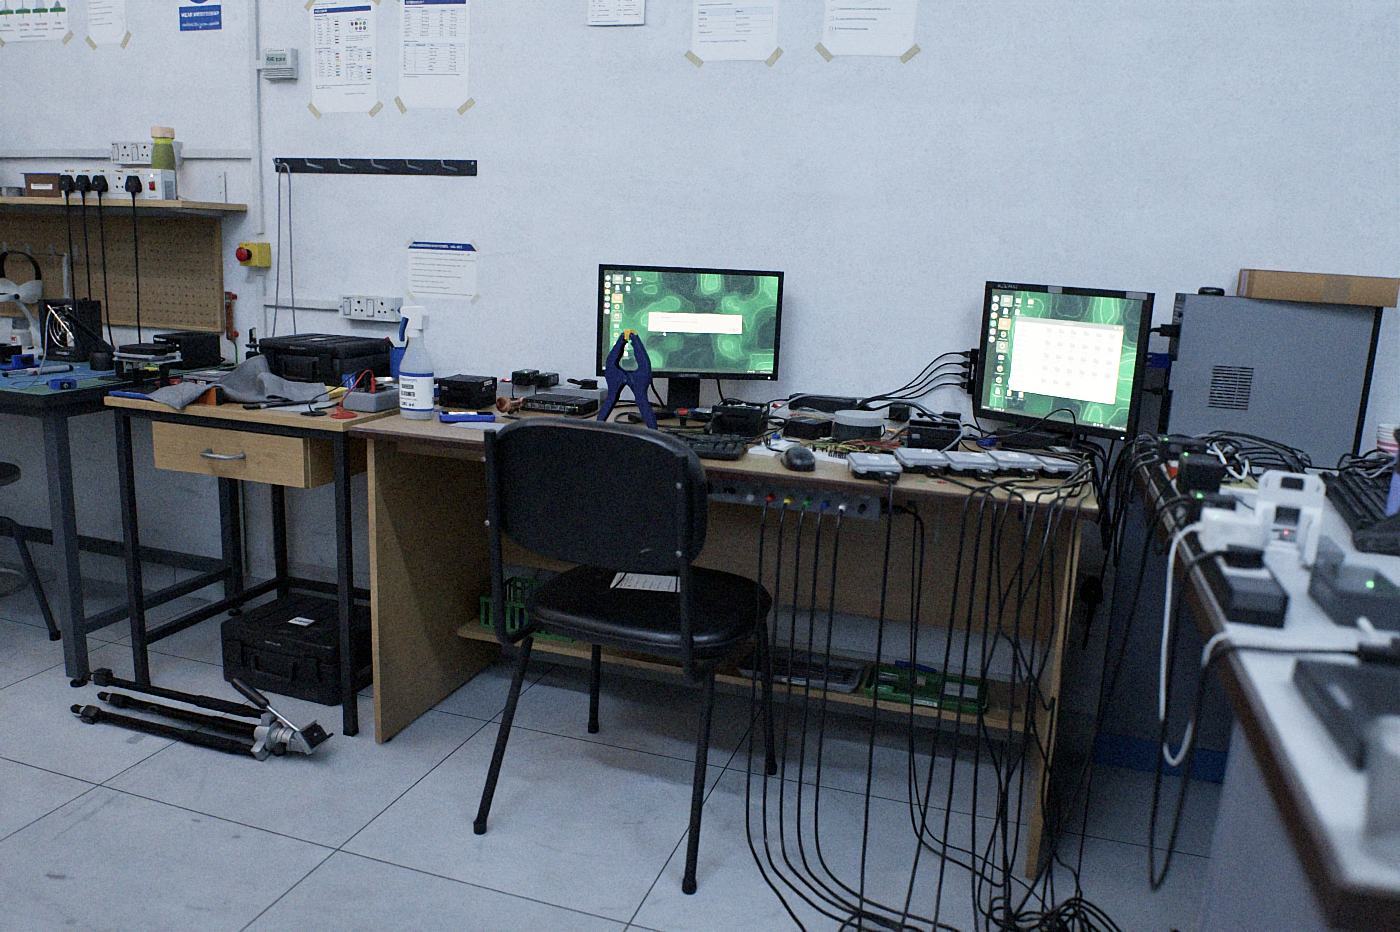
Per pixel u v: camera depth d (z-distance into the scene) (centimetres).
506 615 264.7
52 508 248.8
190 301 304.3
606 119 257.2
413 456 238.1
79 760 223.4
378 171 278.6
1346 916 67.4
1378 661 102.8
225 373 267.7
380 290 285.7
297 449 231.7
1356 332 204.6
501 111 265.2
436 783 223.0
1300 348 207.3
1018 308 227.3
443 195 274.5
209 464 240.2
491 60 263.4
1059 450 213.0
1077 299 217.8
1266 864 93.9
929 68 232.3
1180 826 218.0
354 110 277.8
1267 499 138.9
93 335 253.3
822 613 264.2
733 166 249.9
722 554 259.3
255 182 290.0
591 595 209.7
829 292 248.6
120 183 274.8
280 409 236.1
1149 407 231.6
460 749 238.4
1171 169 221.3
